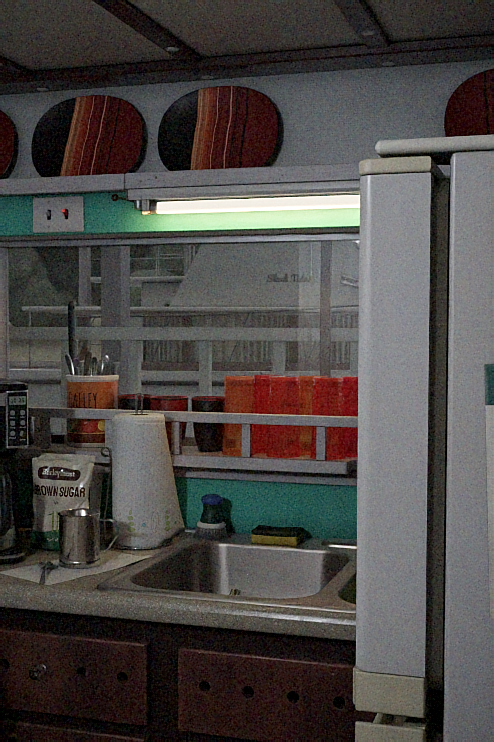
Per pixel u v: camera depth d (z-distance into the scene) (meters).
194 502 2.397
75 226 2.411
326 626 1.701
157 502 2.222
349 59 2.210
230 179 2.252
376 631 0.750
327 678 1.726
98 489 2.297
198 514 2.395
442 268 0.738
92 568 2.024
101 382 2.436
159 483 2.225
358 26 2.013
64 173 2.480
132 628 1.854
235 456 2.287
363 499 0.751
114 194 2.379
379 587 0.748
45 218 2.434
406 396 0.737
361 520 0.753
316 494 2.308
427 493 0.737
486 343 0.719
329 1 1.899
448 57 2.190
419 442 0.736
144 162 2.456
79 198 2.405
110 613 1.819
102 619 1.871
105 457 2.368
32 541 2.201
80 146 2.484
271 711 1.759
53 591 1.857
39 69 2.405
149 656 1.838
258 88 2.364
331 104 2.314
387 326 0.739
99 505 2.309
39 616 1.910
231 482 2.368
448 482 0.732
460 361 0.725
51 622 1.903
